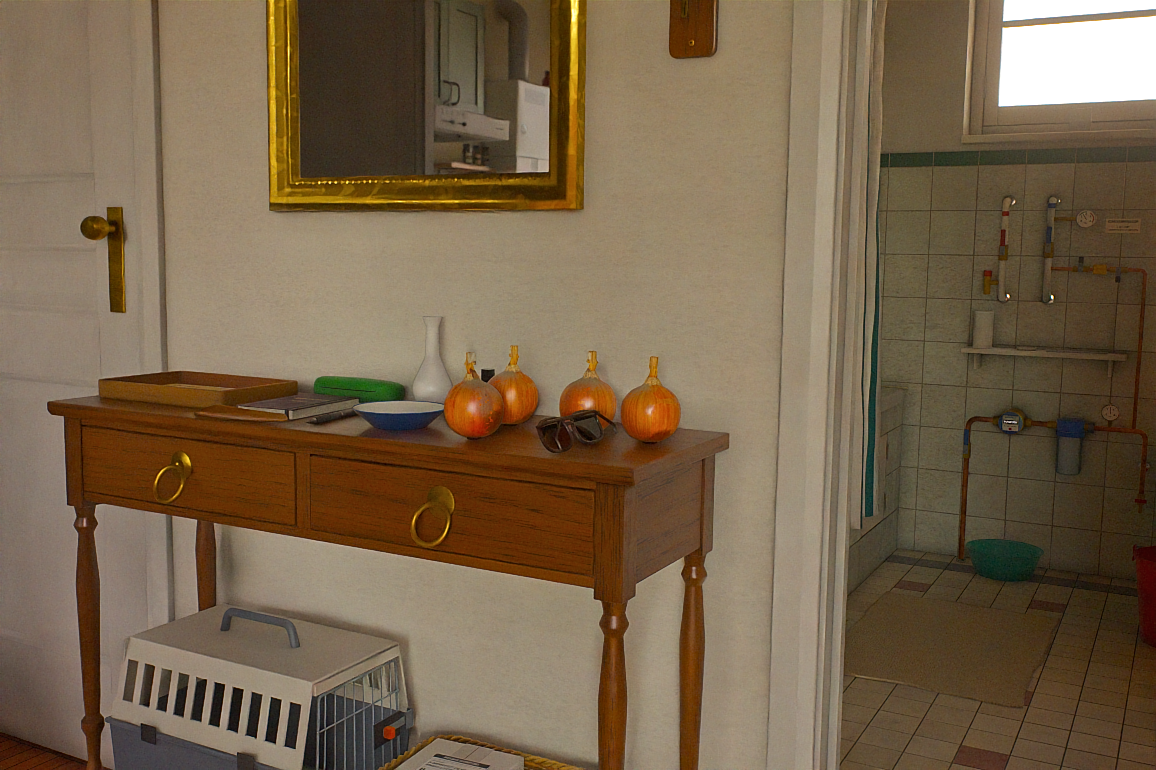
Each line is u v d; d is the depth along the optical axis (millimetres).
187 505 1628
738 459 1540
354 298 1833
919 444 3985
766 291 1499
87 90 2104
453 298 1740
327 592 1920
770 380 1508
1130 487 3673
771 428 1514
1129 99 3697
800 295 1461
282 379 1805
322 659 1681
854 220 1470
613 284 1607
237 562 2016
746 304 1514
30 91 2171
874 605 3372
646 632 1634
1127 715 2597
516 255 1679
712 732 1598
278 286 1909
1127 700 2689
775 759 1538
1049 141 3687
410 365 1792
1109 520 3712
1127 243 3610
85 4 2086
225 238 1957
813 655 1504
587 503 1310
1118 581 3682
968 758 2361
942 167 3859
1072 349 3717
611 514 1295
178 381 1910
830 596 1515
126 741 1754
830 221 1438
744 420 1531
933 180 3877
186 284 2012
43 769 2250
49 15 2125
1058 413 3756
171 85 1984
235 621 1846
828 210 1438
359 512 1475
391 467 1443
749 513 1540
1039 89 3823
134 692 1749
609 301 1612
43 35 2138
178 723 1699
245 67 1898
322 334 1872
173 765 1709
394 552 1456
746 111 1489
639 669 1645
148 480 1662
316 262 1864
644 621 1633
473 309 1724
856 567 3556
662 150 1551
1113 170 3610
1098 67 3731
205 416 1581
